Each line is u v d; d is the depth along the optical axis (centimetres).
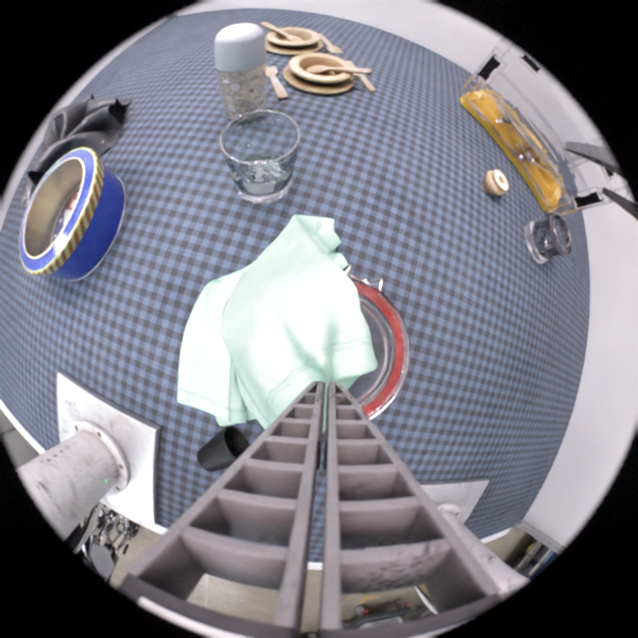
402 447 31.6
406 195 32.4
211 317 27.5
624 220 25.5
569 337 39.4
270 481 5.0
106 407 24.1
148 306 27.0
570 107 23.9
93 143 22.0
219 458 23.8
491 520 35.6
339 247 30.7
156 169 27.1
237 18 28.3
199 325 26.8
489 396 34.2
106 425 23.9
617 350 29.4
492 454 34.6
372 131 32.0
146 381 26.7
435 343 32.5
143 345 26.8
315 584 102.7
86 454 18.4
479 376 33.8
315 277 14.0
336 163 31.0
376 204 31.7
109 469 20.9
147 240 27.0
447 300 33.0
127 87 24.9
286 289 14.5
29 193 18.4
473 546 19.7
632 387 21.0
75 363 24.6
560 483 33.2
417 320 32.2
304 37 28.8
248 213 29.1
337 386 11.2
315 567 29.6
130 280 26.6
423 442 32.2
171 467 26.8
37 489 7.6
